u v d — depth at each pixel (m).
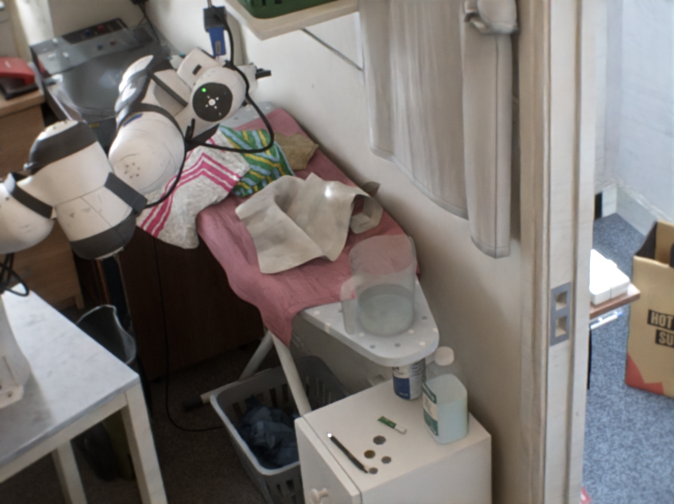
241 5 2.640
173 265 3.679
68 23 3.947
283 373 3.602
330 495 2.817
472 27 2.241
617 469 3.506
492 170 2.348
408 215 2.885
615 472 3.498
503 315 2.638
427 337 2.604
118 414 3.429
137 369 3.432
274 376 3.594
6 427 2.482
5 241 2.191
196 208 2.966
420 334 2.612
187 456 3.664
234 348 3.997
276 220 2.770
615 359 3.835
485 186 2.372
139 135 2.234
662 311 3.549
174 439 3.718
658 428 3.608
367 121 2.913
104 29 3.916
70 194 2.161
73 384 2.563
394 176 2.883
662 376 3.669
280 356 3.270
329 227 2.838
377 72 2.614
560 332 2.515
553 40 2.155
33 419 2.494
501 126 2.299
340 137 3.078
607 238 4.272
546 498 2.739
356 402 2.893
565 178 2.317
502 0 2.131
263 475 3.299
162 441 3.715
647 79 3.997
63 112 3.569
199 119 2.486
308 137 3.185
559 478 2.726
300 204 2.868
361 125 2.949
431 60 2.392
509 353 2.669
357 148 3.011
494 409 2.818
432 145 2.512
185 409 3.781
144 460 2.672
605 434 3.608
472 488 2.843
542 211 2.344
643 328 3.613
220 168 3.023
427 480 2.764
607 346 3.880
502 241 2.426
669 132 3.987
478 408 2.890
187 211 2.971
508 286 2.579
